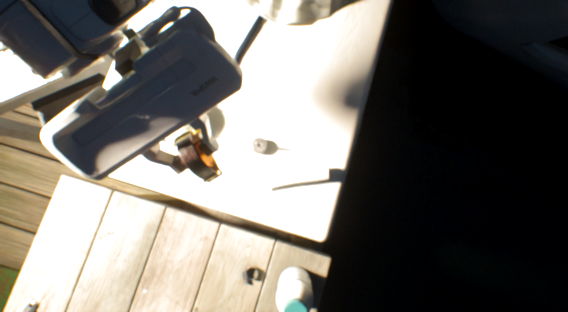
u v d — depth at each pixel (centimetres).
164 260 55.5
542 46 166.5
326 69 61.6
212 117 60.0
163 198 89.2
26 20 21.2
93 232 56.4
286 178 55.5
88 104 27.3
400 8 244.8
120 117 28.8
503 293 208.4
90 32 22.7
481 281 209.8
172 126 29.6
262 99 60.6
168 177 58.0
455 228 215.8
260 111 60.2
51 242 56.1
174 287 54.7
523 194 219.6
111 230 56.4
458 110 230.3
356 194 220.1
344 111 60.1
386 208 218.3
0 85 71.8
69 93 90.2
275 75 61.4
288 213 56.8
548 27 153.3
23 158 119.4
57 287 54.8
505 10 167.2
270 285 54.7
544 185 220.6
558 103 231.0
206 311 54.0
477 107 230.7
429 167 223.1
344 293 208.8
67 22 21.9
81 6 22.0
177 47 25.9
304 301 42.6
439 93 232.6
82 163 30.4
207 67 27.2
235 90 28.7
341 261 212.3
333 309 207.1
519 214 217.3
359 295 208.6
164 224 56.6
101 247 55.9
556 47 162.7
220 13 63.8
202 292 54.6
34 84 71.8
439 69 235.9
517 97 231.9
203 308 54.1
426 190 220.4
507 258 212.3
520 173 222.2
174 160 33.3
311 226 56.4
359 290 209.1
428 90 233.1
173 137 54.8
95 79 90.9
